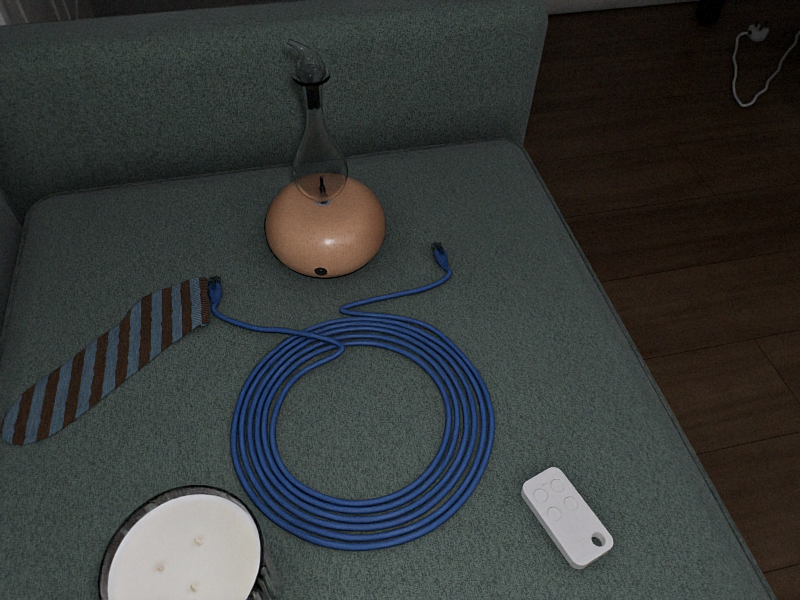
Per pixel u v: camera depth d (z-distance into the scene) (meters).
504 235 0.719
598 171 1.483
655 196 1.432
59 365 0.597
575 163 1.500
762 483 1.004
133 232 0.709
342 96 0.764
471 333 0.631
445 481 0.527
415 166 0.792
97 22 0.684
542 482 0.523
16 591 0.471
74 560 0.486
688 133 1.584
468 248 0.705
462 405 0.574
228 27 0.689
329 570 0.486
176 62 0.687
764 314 1.222
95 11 1.908
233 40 0.689
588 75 1.742
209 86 0.716
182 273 0.673
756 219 1.391
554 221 0.741
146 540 0.422
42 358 0.601
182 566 0.412
